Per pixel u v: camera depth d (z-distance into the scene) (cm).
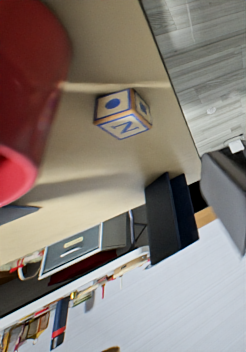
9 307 130.6
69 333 125.9
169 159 28.8
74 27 10.4
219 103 134.2
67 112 14.3
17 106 5.7
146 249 111.1
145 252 109.0
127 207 37.0
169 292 144.6
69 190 22.8
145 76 15.0
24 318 86.4
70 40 10.5
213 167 6.3
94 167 21.5
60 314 93.2
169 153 27.2
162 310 137.8
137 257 108.7
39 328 106.0
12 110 5.5
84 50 11.5
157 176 31.8
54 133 15.3
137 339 127.4
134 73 14.3
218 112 143.4
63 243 124.9
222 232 175.8
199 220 166.6
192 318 136.8
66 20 10.0
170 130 22.6
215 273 155.3
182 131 24.1
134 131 15.2
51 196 22.1
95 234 141.3
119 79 14.1
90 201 27.7
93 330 127.9
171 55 85.2
